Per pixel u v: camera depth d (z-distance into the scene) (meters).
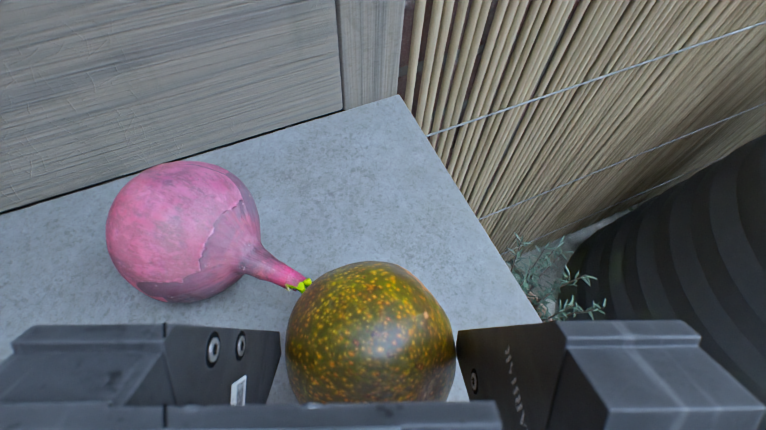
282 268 0.196
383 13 0.246
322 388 0.139
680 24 0.480
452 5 0.310
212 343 0.090
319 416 0.054
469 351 0.143
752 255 0.627
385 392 0.134
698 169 1.236
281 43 0.234
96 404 0.055
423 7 0.300
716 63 0.617
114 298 0.227
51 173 0.240
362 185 0.270
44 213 0.250
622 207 1.224
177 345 0.075
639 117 0.672
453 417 0.054
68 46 0.188
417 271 0.243
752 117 0.982
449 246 0.252
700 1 0.453
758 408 0.061
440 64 0.358
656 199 0.931
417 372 0.139
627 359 0.070
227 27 0.212
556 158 0.667
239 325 0.223
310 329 0.146
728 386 0.065
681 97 0.671
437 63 0.355
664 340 0.073
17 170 0.229
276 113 0.276
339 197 0.265
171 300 0.195
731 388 0.065
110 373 0.065
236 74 0.238
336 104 0.293
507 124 0.504
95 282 0.231
